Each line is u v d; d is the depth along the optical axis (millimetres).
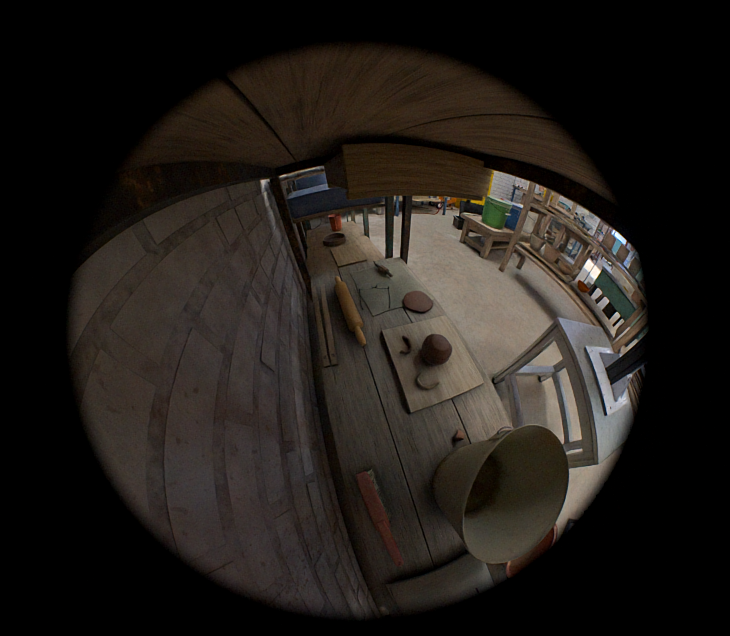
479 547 87
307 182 1315
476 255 1366
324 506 334
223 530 69
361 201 758
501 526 119
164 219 102
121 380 51
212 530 57
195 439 114
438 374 480
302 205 703
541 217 730
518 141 63
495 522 141
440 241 1559
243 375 262
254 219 429
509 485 208
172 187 57
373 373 527
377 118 105
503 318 878
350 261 1072
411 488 309
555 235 1598
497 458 287
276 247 633
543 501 92
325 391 505
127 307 67
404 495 299
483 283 1098
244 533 88
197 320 177
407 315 664
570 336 253
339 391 501
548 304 902
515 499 160
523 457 207
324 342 604
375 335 615
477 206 1468
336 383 518
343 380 522
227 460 146
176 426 97
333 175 358
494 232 1045
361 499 304
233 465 151
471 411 408
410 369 502
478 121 61
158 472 51
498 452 283
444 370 485
